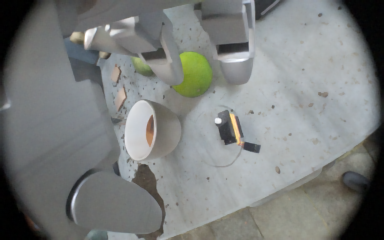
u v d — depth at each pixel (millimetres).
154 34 101
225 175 172
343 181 679
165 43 113
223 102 183
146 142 227
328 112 116
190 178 205
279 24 147
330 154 112
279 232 846
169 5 53
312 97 124
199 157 199
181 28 250
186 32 240
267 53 154
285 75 141
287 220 828
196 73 165
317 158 118
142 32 94
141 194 53
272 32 152
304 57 131
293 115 133
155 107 182
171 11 275
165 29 111
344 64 109
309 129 124
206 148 193
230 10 68
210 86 199
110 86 437
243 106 166
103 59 515
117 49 175
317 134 120
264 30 157
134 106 211
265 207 922
